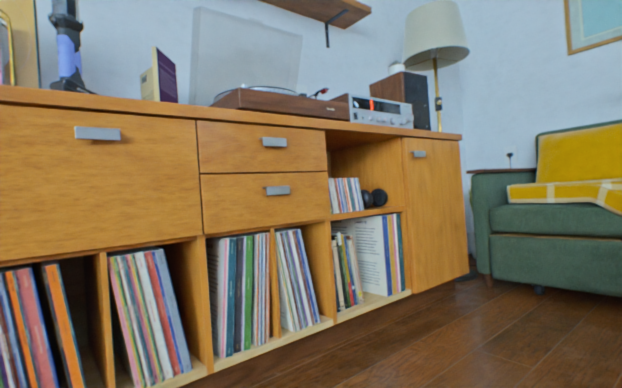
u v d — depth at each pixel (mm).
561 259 1427
